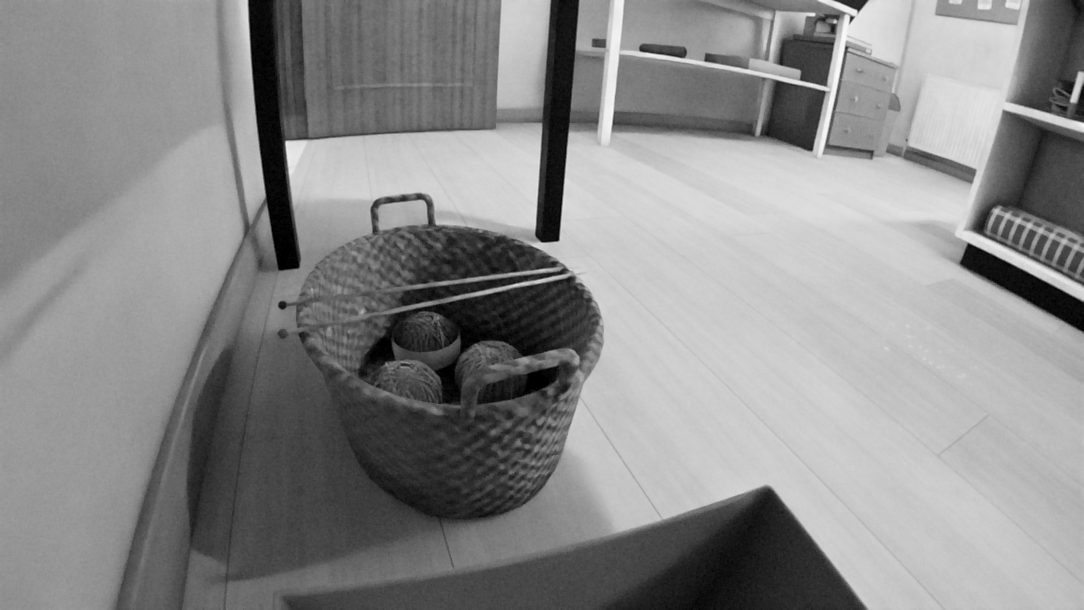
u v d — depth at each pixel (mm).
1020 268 916
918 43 2904
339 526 370
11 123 173
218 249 580
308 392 518
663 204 1243
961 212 1729
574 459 465
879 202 1613
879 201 1629
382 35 1721
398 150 1644
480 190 1239
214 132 575
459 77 1920
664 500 422
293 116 1775
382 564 344
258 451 430
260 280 744
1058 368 632
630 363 614
